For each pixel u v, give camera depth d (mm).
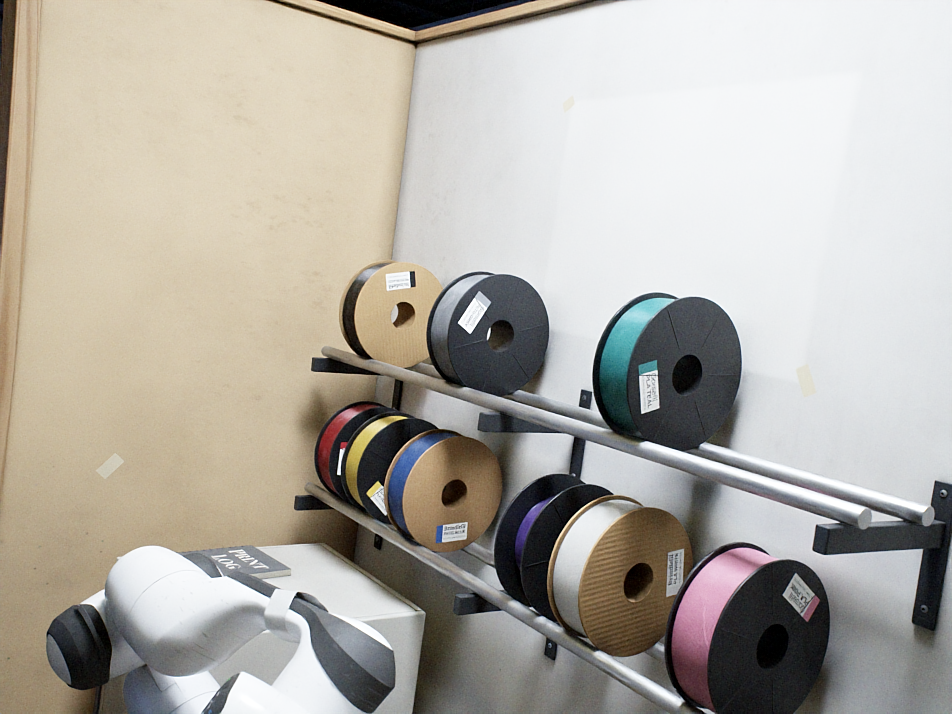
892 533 1016
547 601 1357
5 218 1663
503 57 1786
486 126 1819
